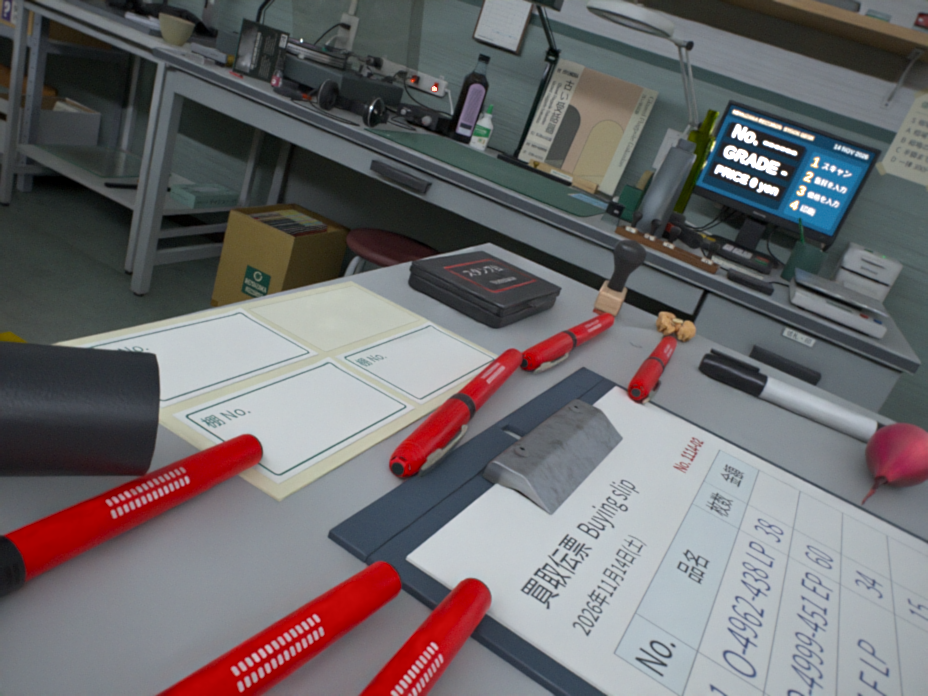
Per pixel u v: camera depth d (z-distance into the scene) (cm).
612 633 20.4
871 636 24.5
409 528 21.9
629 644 20.2
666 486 29.8
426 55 241.2
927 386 201.8
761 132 193.5
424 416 29.4
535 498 25.1
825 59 195.1
